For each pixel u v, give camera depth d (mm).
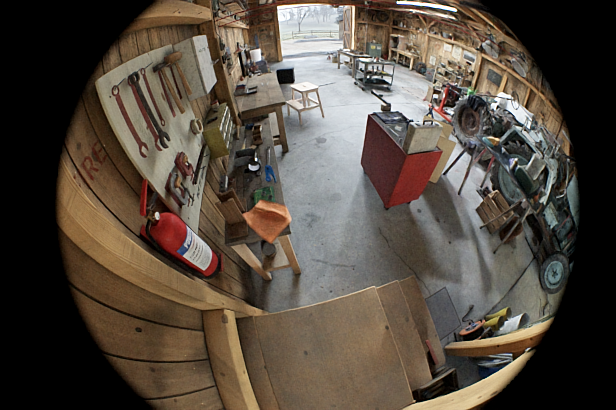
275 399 718
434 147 1463
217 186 1434
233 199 912
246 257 1223
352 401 704
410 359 958
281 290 1668
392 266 1764
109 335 157
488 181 2432
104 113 261
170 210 714
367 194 2310
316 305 1120
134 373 155
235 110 1851
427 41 5061
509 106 2522
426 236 1933
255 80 2873
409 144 1376
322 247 1923
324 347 953
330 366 873
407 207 2176
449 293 1520
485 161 2756
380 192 2069
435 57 5256
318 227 2062
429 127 1261
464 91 3650
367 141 2055
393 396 688
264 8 4948
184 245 556
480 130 2360
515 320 882
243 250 1136
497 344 569
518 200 1615
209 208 1194
